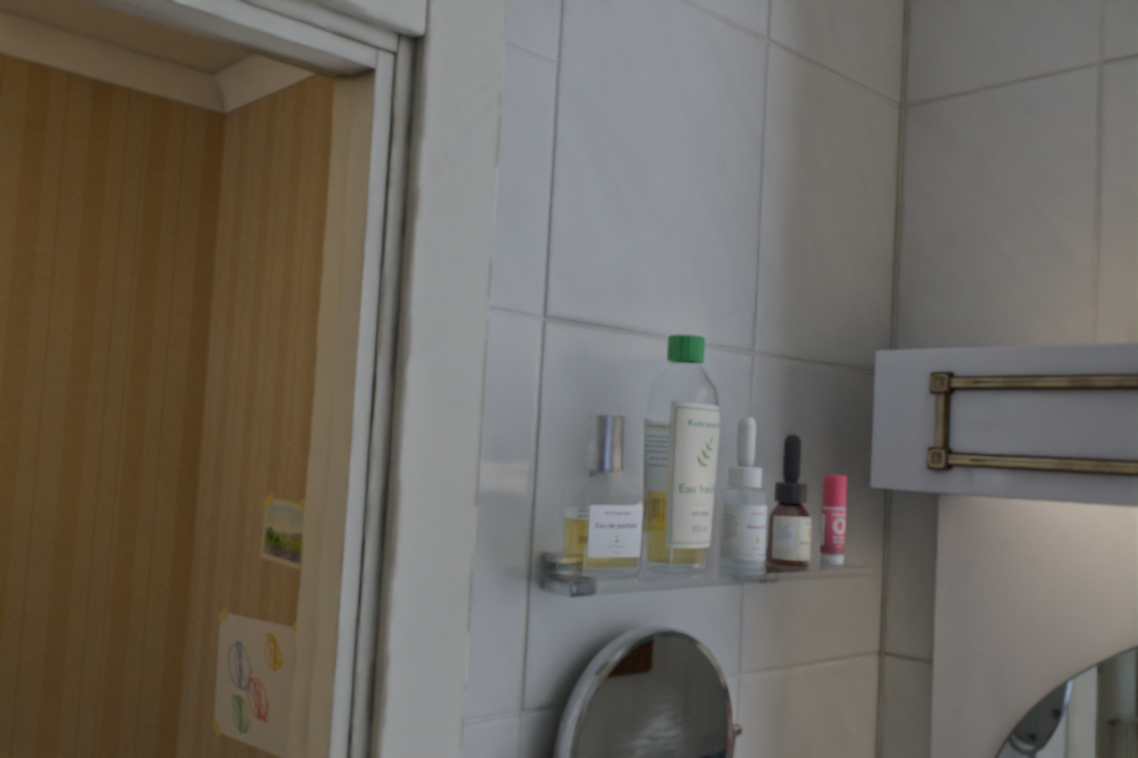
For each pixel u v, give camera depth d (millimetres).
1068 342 868
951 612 902
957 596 899
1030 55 912
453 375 626
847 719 929
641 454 753
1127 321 837
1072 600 831
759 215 850
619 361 738
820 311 905
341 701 589
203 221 2059
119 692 1946
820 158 906
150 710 1984
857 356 944
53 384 1872
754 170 845
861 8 951
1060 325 874
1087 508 828
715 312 810
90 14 1765
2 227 1818
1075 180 875
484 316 642
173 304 2018
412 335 606
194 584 2025
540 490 688
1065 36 891
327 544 604
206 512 2013
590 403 719
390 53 614
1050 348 749
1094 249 861
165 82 1995
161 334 2002
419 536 608
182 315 2029
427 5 616
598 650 723
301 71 1855
